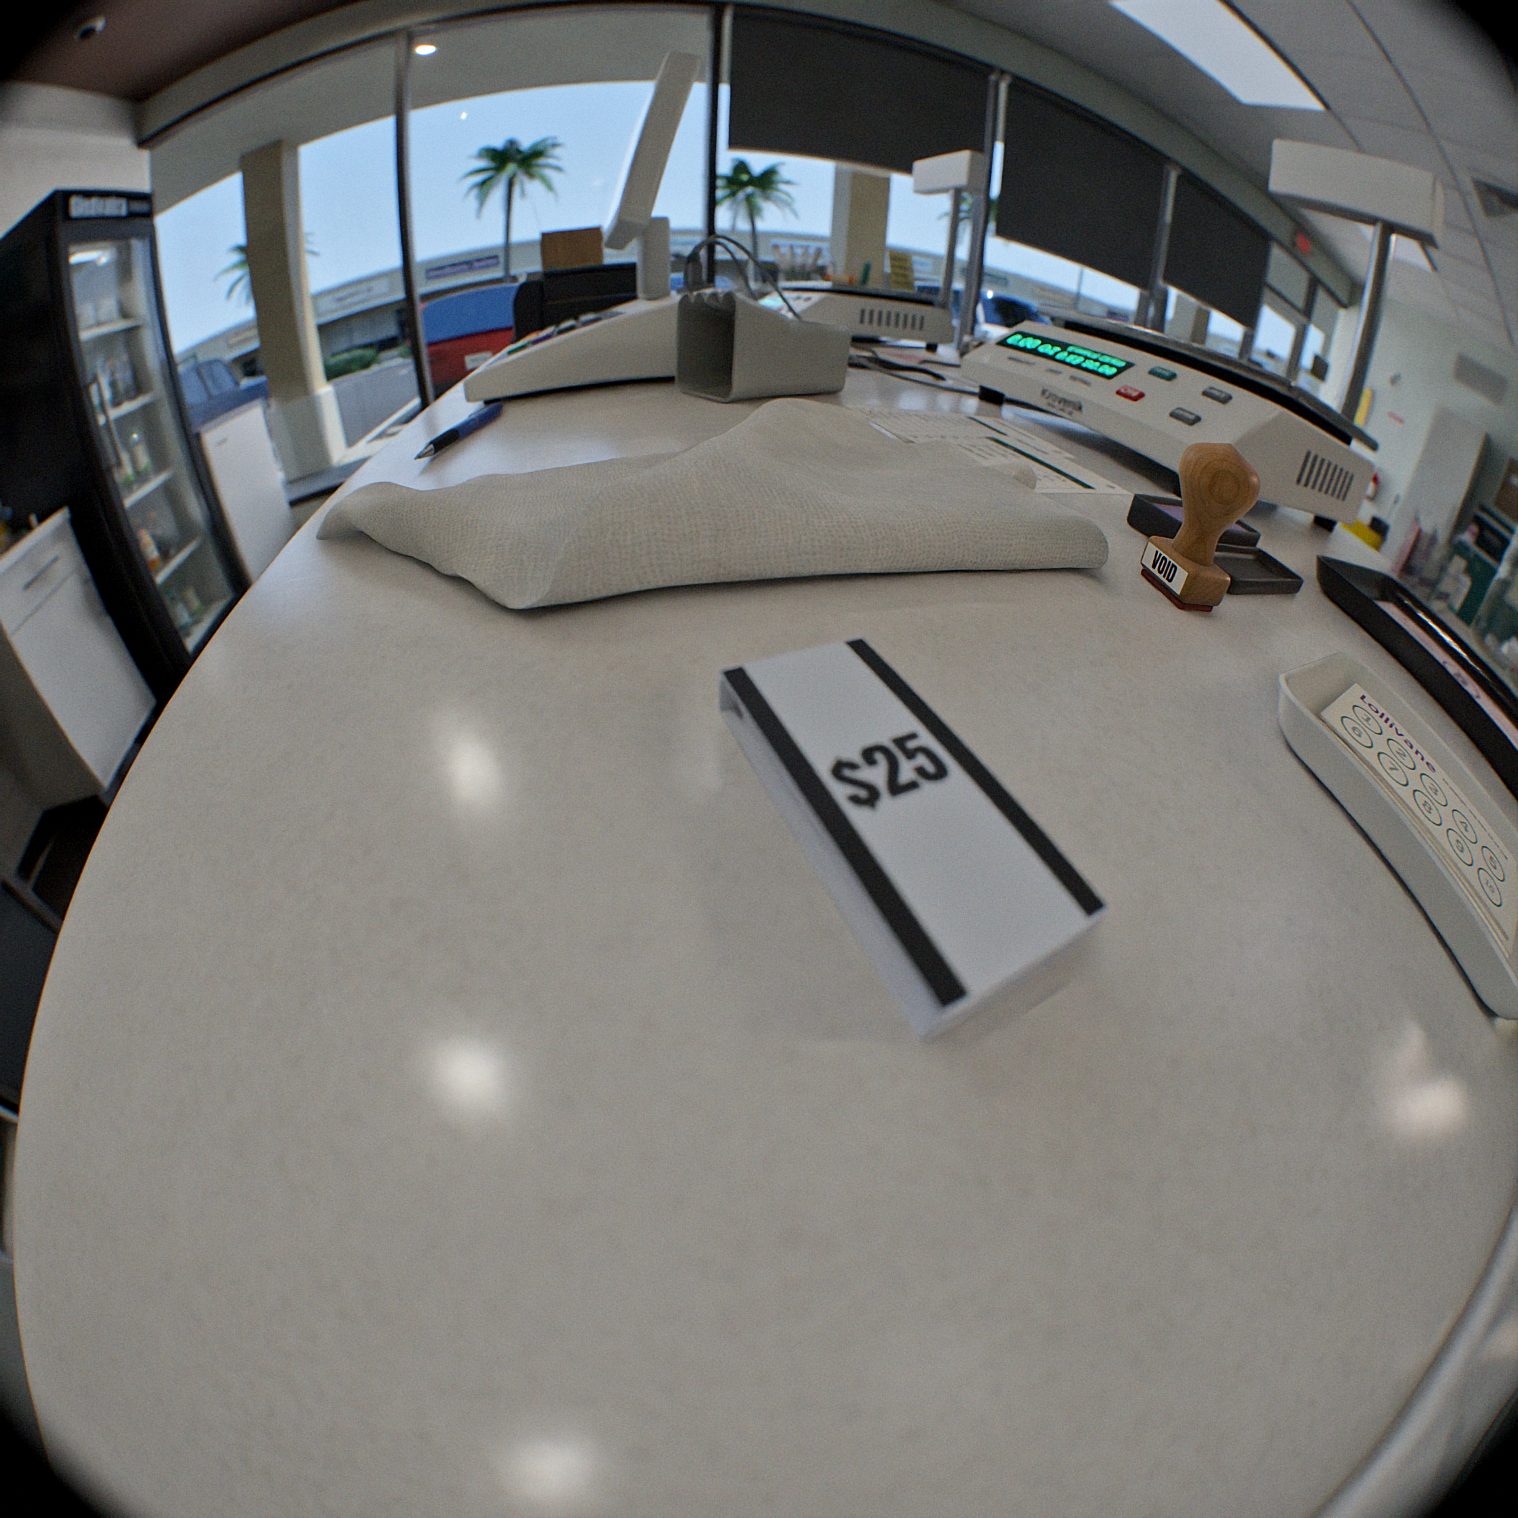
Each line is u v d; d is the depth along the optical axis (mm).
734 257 414
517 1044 67
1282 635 167
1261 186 1819
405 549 163
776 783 103
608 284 626
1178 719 123
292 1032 62
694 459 162
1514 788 103
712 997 75
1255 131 1178
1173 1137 56
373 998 69
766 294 1091
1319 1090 55
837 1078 67
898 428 318
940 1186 56
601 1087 64
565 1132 59
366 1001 68
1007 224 2190
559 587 133
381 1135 54
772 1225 53
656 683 124
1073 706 124
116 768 1051
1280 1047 63
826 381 383
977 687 127
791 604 150
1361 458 279
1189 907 84
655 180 320
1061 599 163
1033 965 69
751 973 78
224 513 1589
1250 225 2114
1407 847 78
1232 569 202
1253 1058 62
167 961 64
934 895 75
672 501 143
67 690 835
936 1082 66
